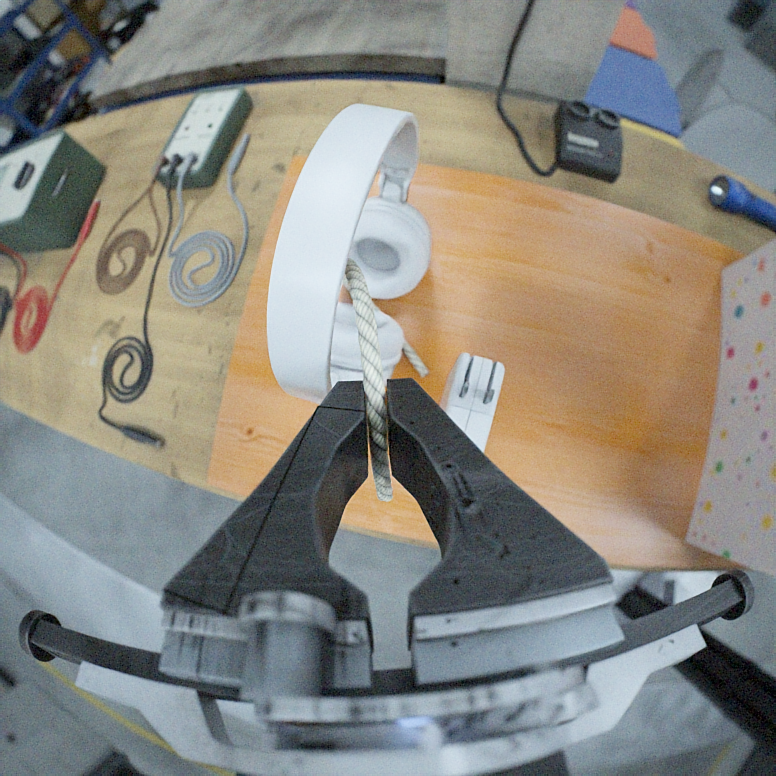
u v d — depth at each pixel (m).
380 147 0.119
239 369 0.295
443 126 0.312
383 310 0.289
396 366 0.283
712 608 0.055
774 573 0.136
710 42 1.175
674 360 0.261
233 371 0.295
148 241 0.324
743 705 0.186
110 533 1.119
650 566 0.245
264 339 0.296
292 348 0.140
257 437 0.286
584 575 0.062
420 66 0.346
